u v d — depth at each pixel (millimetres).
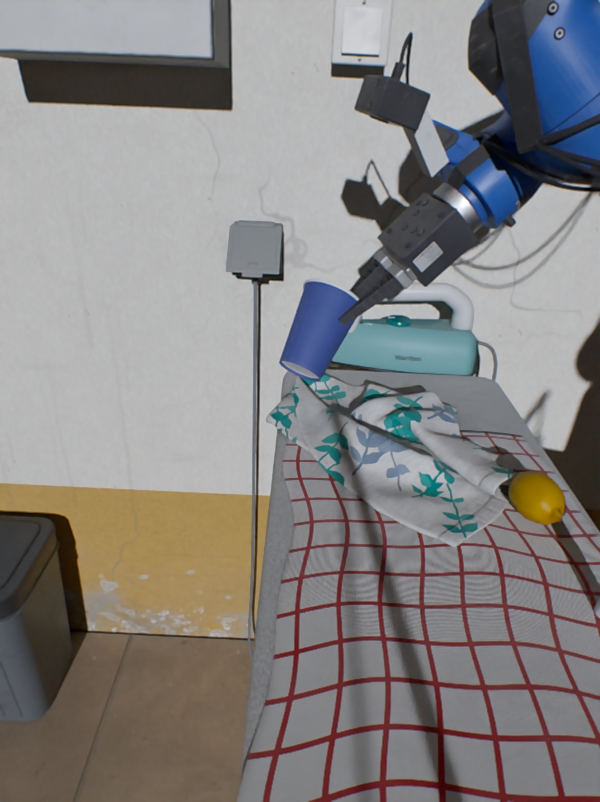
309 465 607
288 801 308
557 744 344
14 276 943
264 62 782
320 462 600
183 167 853
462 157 529
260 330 985
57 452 1124
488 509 546
